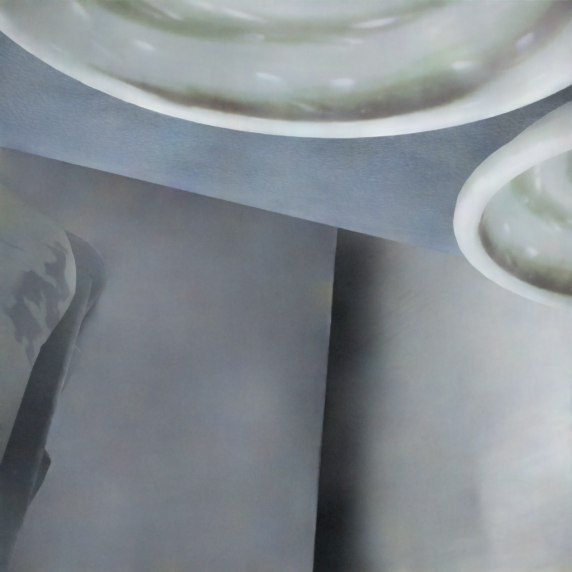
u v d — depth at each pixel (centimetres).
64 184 70.4
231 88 22.2
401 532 68.2
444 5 21.0
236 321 71.8
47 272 6.4
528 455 58.6
